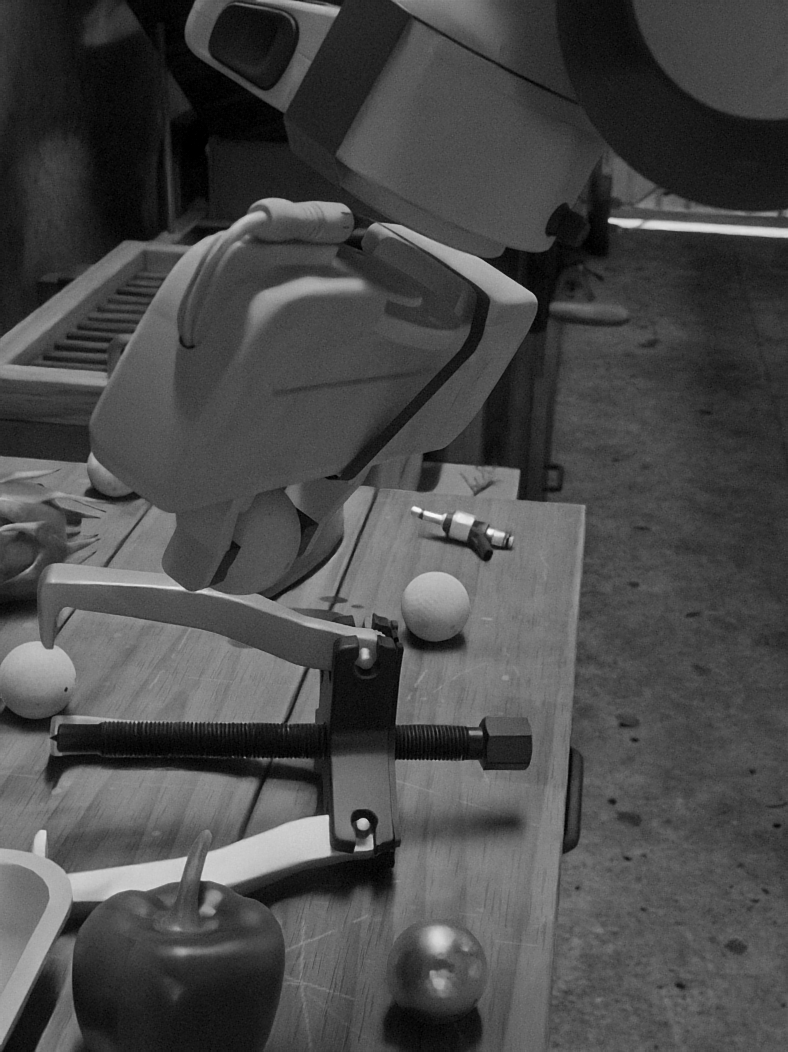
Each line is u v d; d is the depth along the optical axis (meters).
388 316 0.485
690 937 1.992
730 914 2.039
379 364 0.513
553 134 0.456
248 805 0.815
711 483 3.412
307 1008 0.674
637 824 2.218
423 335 0.493
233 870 0.728
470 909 0.740
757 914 2.041
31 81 1.775
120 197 2.138
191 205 2.024
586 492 3.343
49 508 0.996
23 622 0.991
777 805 2.269
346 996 0.682
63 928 0.718
